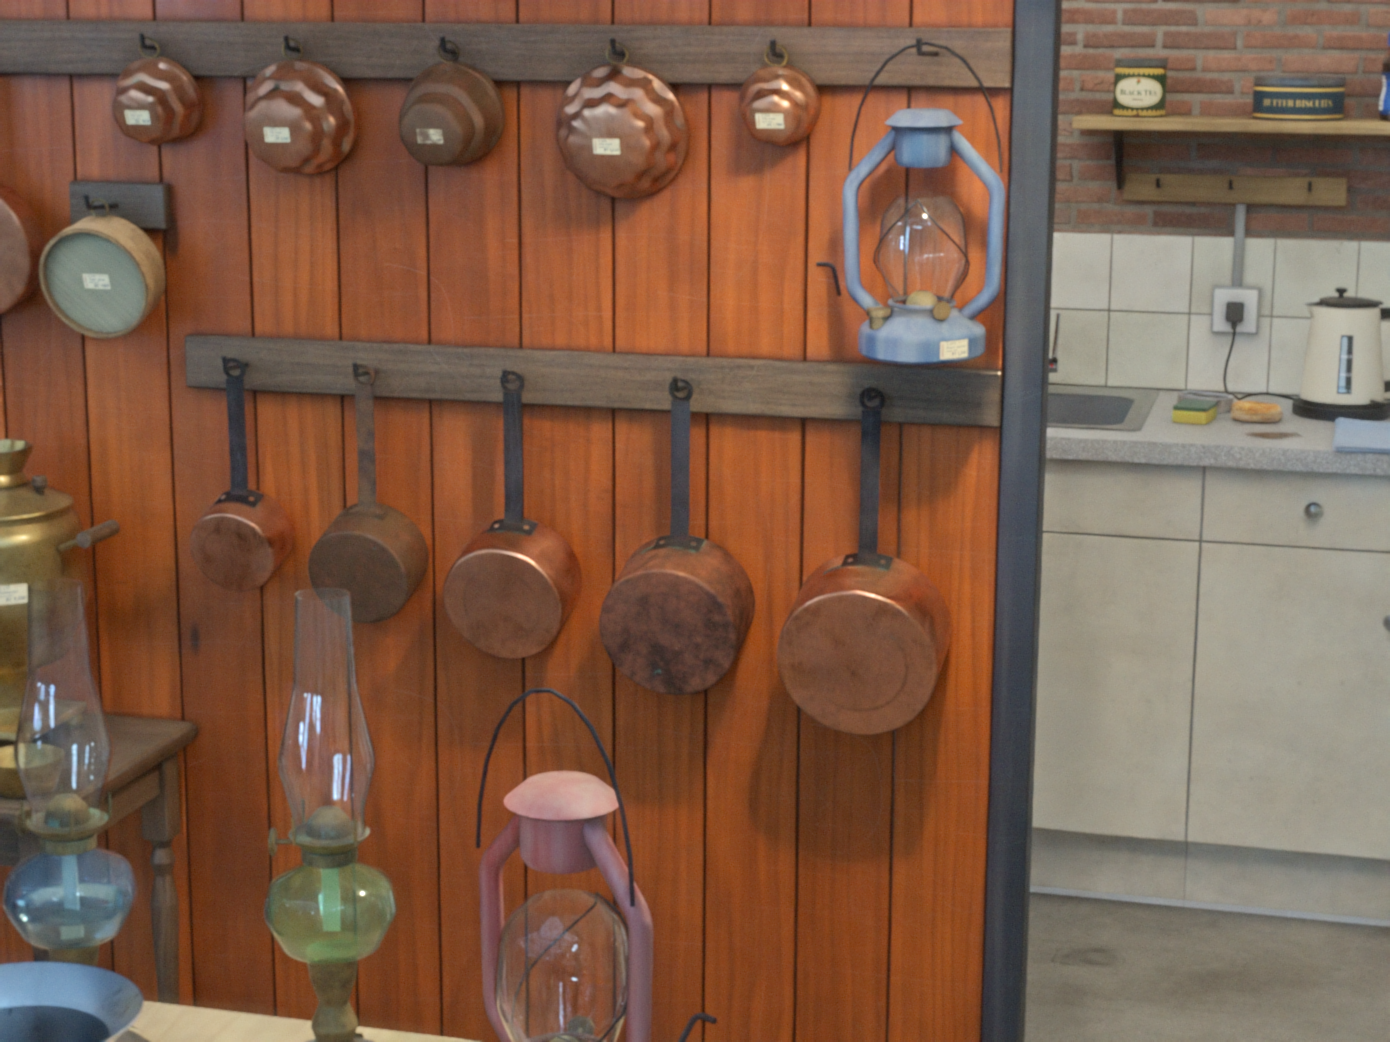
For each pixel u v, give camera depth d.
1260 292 4.841
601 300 3.108
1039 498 3.012
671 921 3.258
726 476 3.111
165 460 3.311
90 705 3.420
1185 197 4.829
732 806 3.201
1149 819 4.544
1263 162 4.800
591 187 3.028
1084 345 4.951
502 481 3.192
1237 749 4.474
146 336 3.281
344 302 3.198
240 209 3.209
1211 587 4.426
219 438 3.284
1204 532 4.409
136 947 3.480
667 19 3.013
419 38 3.076
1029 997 4.202
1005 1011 3.155
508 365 3.135
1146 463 4.411
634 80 2.979
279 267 3.212
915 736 3.118
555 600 3.085
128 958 3.487
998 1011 3.158
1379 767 4.414
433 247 3.150
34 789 3.044
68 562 3.206
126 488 3.335
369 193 3.159
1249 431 4.466
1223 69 4.782
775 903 3.213
